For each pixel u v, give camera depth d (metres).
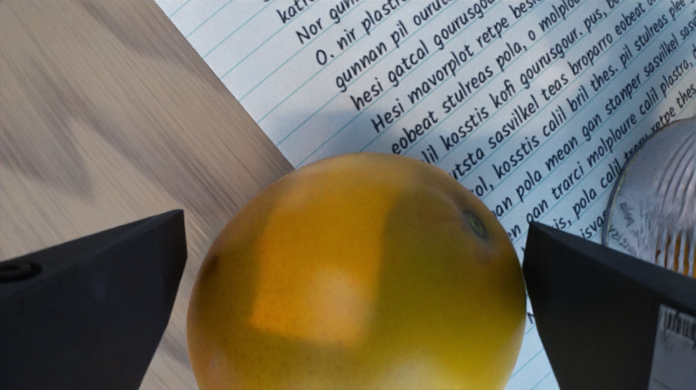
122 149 0.136
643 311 0.063
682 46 0.144
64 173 0.135
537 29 0.141
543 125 0.142
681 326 0.055
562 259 0.084
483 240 0.091
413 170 0.091
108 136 0.136
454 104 0.140
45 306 0.057
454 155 0.141
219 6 0.136
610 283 0.070
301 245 0.081
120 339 0.075
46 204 0.135
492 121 0.141
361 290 0.076
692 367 0.052
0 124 0.133
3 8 0.132
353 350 0.075
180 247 0.098
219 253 0.092
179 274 0.098
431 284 0.078
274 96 0.137
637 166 0.137
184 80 0.137
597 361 0.073
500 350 0.083
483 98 0.141
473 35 0.140
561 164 0.143
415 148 0.140
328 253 0.079
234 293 0.083
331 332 0.076
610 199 0.143
